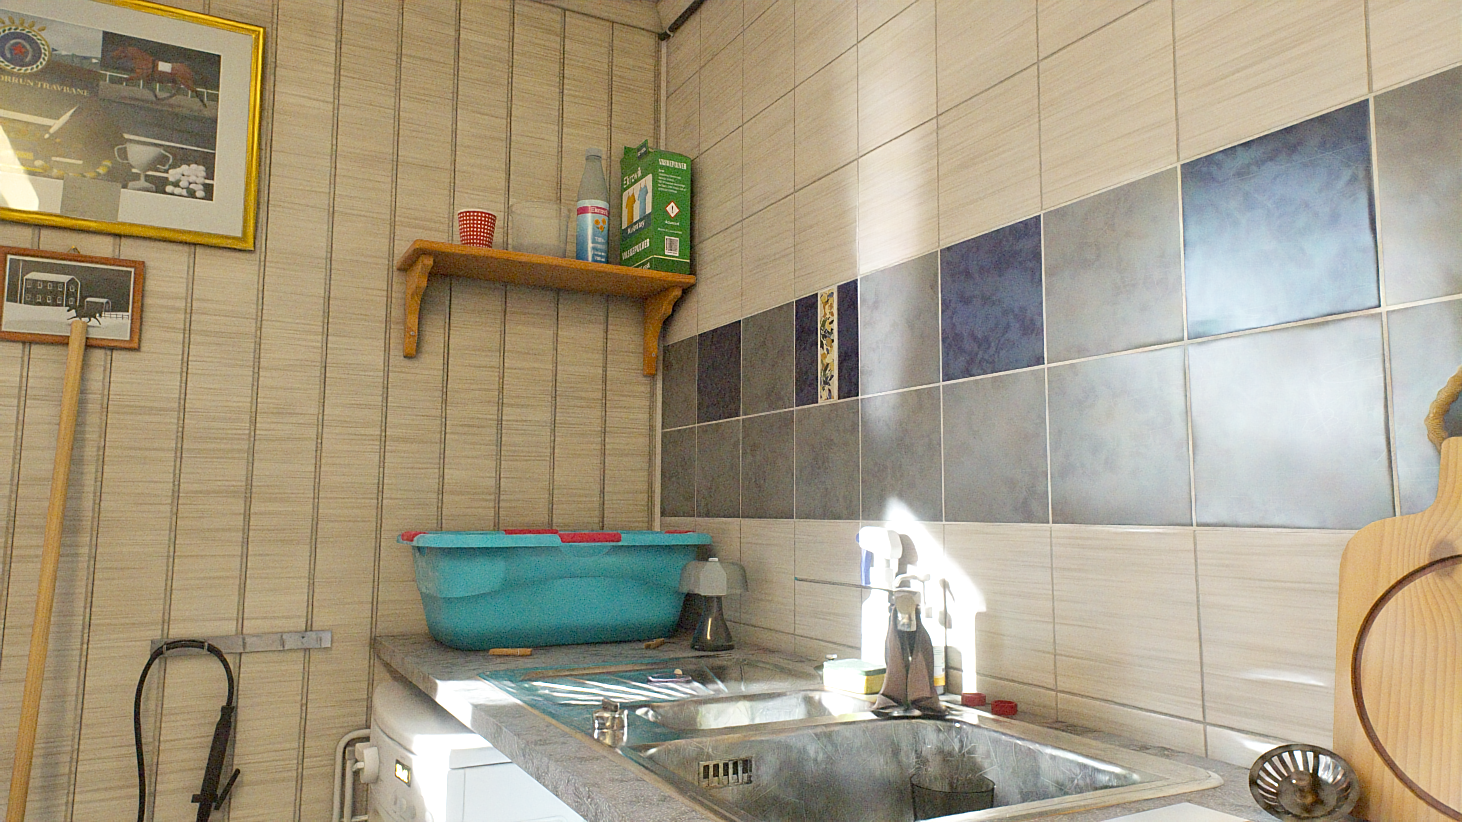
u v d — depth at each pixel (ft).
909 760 3.912
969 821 2.584
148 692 5.825
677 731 3.628
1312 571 3.087
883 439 5.042
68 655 5.665
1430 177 2.863
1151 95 3.719
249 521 6.168
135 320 5.931
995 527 4.301
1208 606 3.389
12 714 5.525
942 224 4.733
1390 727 2.662
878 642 4.715
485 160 7.079
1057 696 3.953
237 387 6.190
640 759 3.217
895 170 5.088
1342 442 3.030
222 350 6.171
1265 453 3.241
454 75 7.045
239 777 6.002
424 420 6.705
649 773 3.026
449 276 6.891
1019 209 4.287
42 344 5.744
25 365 5.709
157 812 5.794
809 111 5.869
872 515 5.087
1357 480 2.985
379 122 6.754
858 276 5.328
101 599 5.760
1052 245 4.106
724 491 6.538
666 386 7.463
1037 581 4.071
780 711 4.416
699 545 6.817
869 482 5.127
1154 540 3.590
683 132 7.456
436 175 6.903
